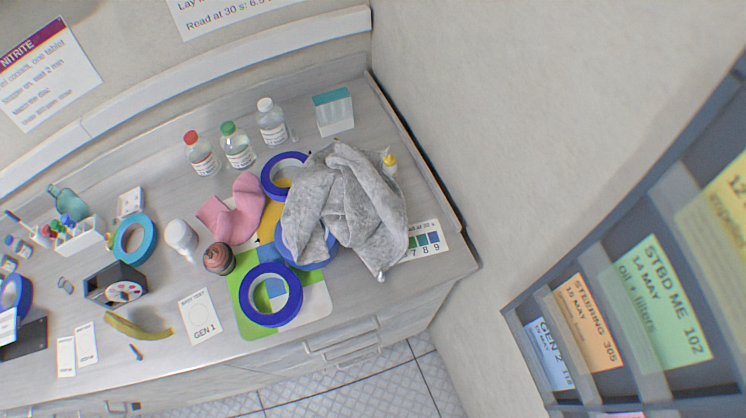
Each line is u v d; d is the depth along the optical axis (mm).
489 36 375
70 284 629
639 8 168
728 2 102
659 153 207
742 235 135
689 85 156
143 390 716
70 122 603
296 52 768
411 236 666
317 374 1363
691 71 149
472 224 649
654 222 225
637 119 219
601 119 261
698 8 123
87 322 587
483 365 844
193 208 721
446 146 640
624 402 278
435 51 528
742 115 119
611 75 228
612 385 320
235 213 686
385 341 1199
